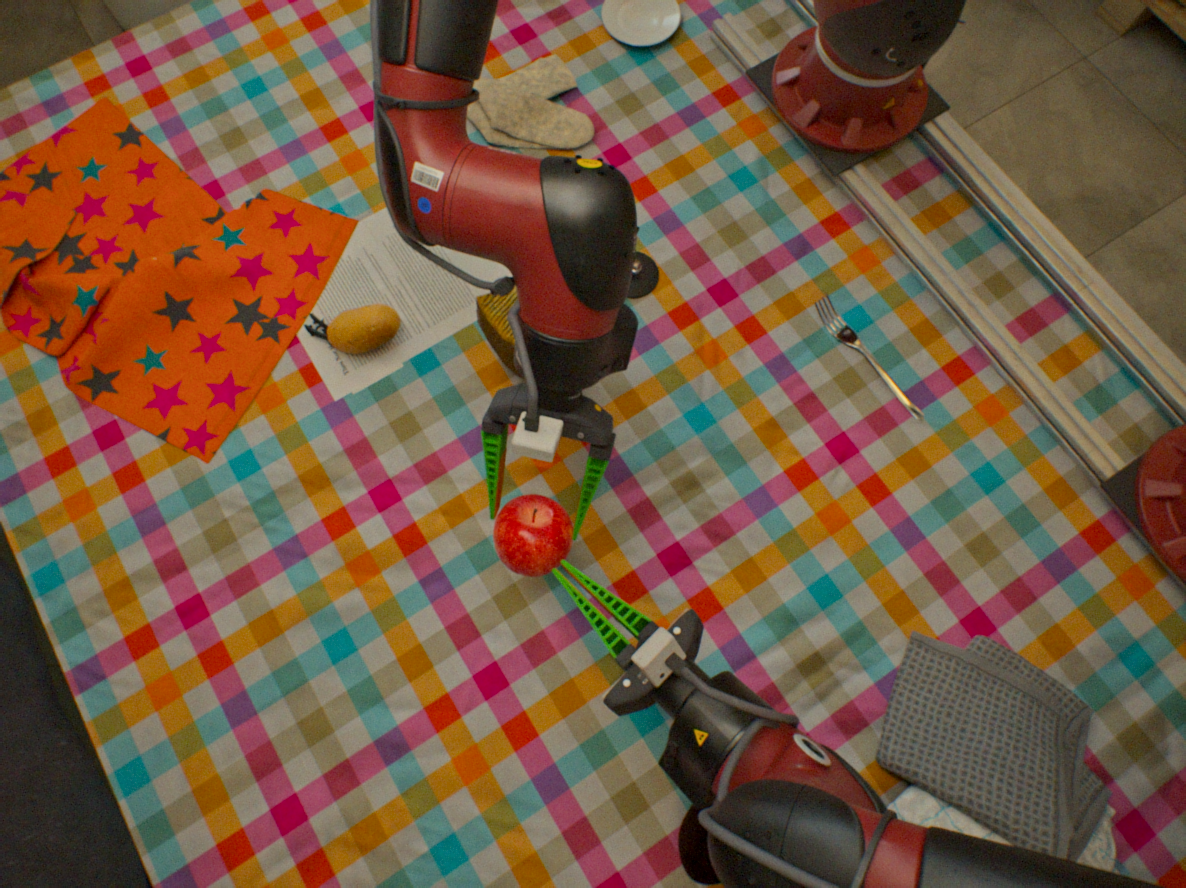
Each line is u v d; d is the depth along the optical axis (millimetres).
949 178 1031
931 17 628
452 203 561
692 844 738
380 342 918
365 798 802
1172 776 811
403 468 909
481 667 842
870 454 915
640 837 792
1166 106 1987
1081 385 943
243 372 942
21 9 2070
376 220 1008
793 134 1048
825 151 1000
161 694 832
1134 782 809
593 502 897
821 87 968
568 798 803
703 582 870
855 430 924
